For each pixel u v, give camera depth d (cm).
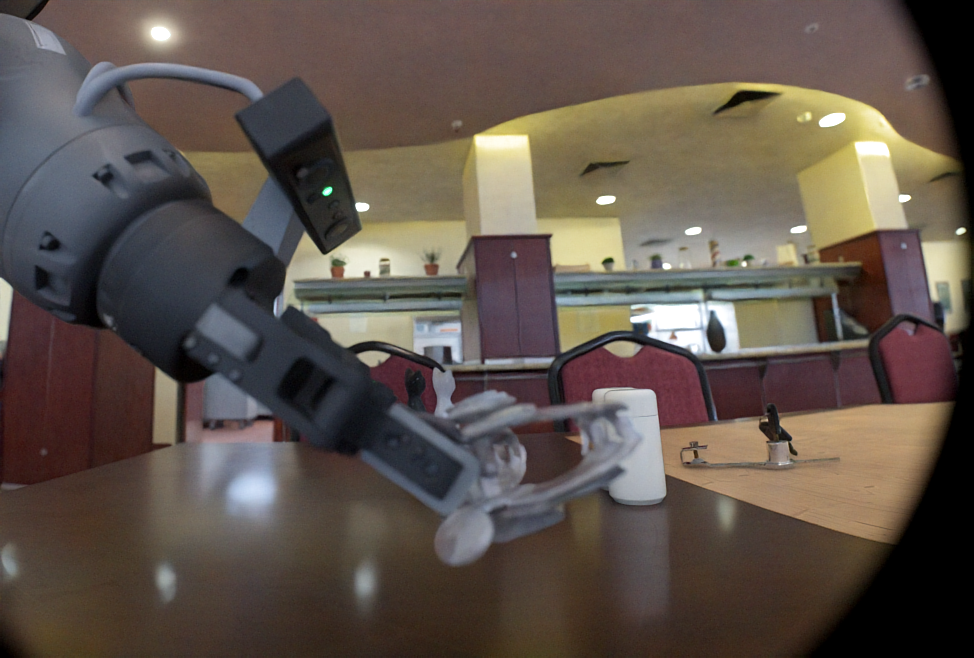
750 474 40.5
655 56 268.7
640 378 111.1
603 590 21.4
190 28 235.5
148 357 20.0
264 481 48.9
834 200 439.8
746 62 270.7
